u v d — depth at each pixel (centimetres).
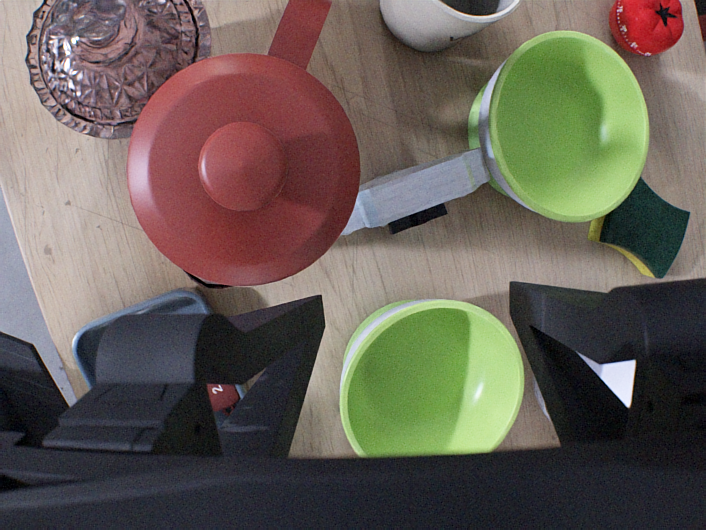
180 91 18.9
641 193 41.3
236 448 11.4
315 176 20.3
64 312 37.2
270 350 11.4
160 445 6.9
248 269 20.7
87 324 35.9
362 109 38.6
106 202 36.4
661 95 43.0
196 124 19.1
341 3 36.8
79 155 35.4
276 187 17.7
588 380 11.4
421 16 31.8
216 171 17.1
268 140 17.3
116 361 8.4
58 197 35.6
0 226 100.9
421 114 39.4
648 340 7.2
